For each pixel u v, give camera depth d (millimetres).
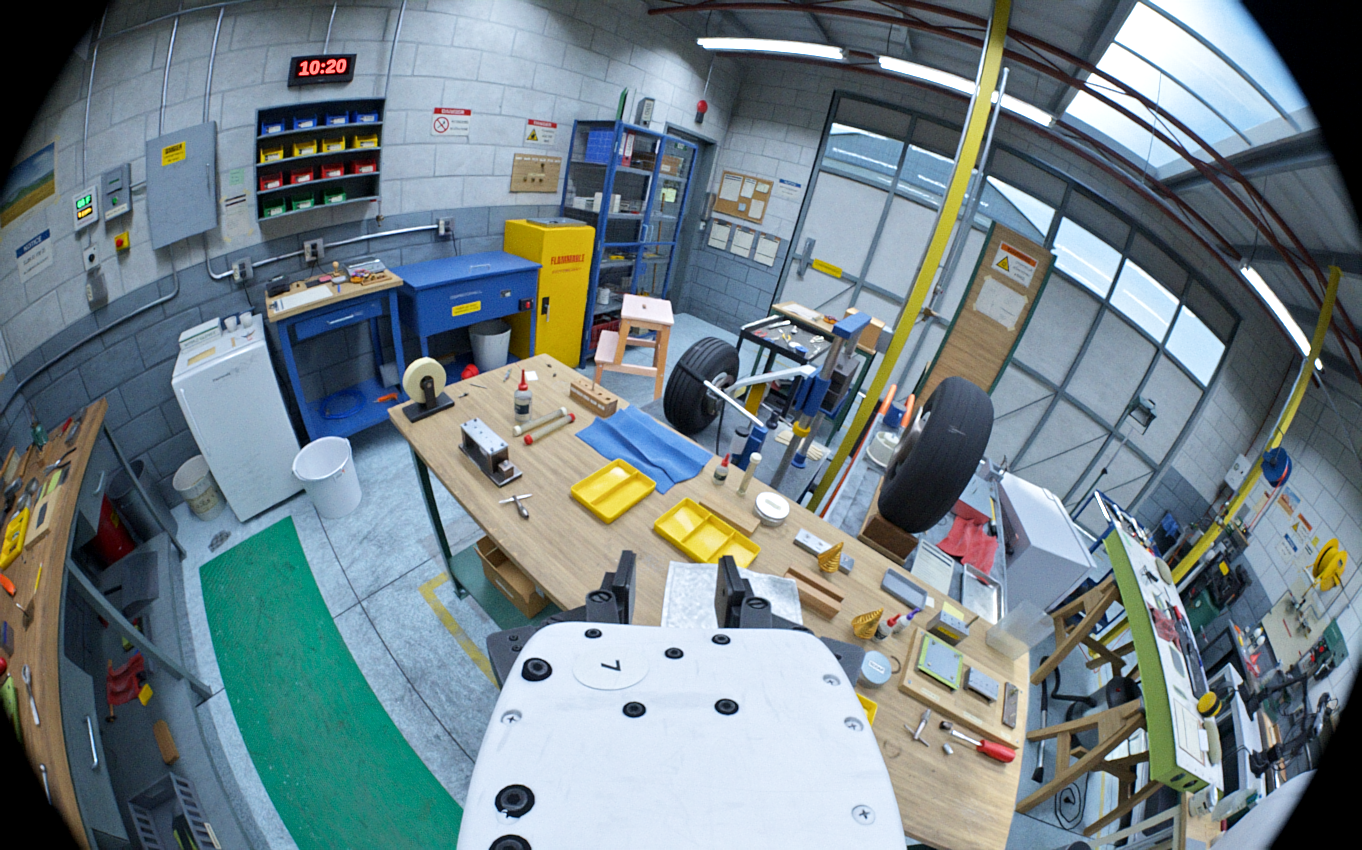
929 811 370
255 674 787
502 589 1217
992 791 379
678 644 111
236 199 853
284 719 732
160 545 761
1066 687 1349
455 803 782
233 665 755
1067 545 1276
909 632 666
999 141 2004
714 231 3989
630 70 2142
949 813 361
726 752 68
